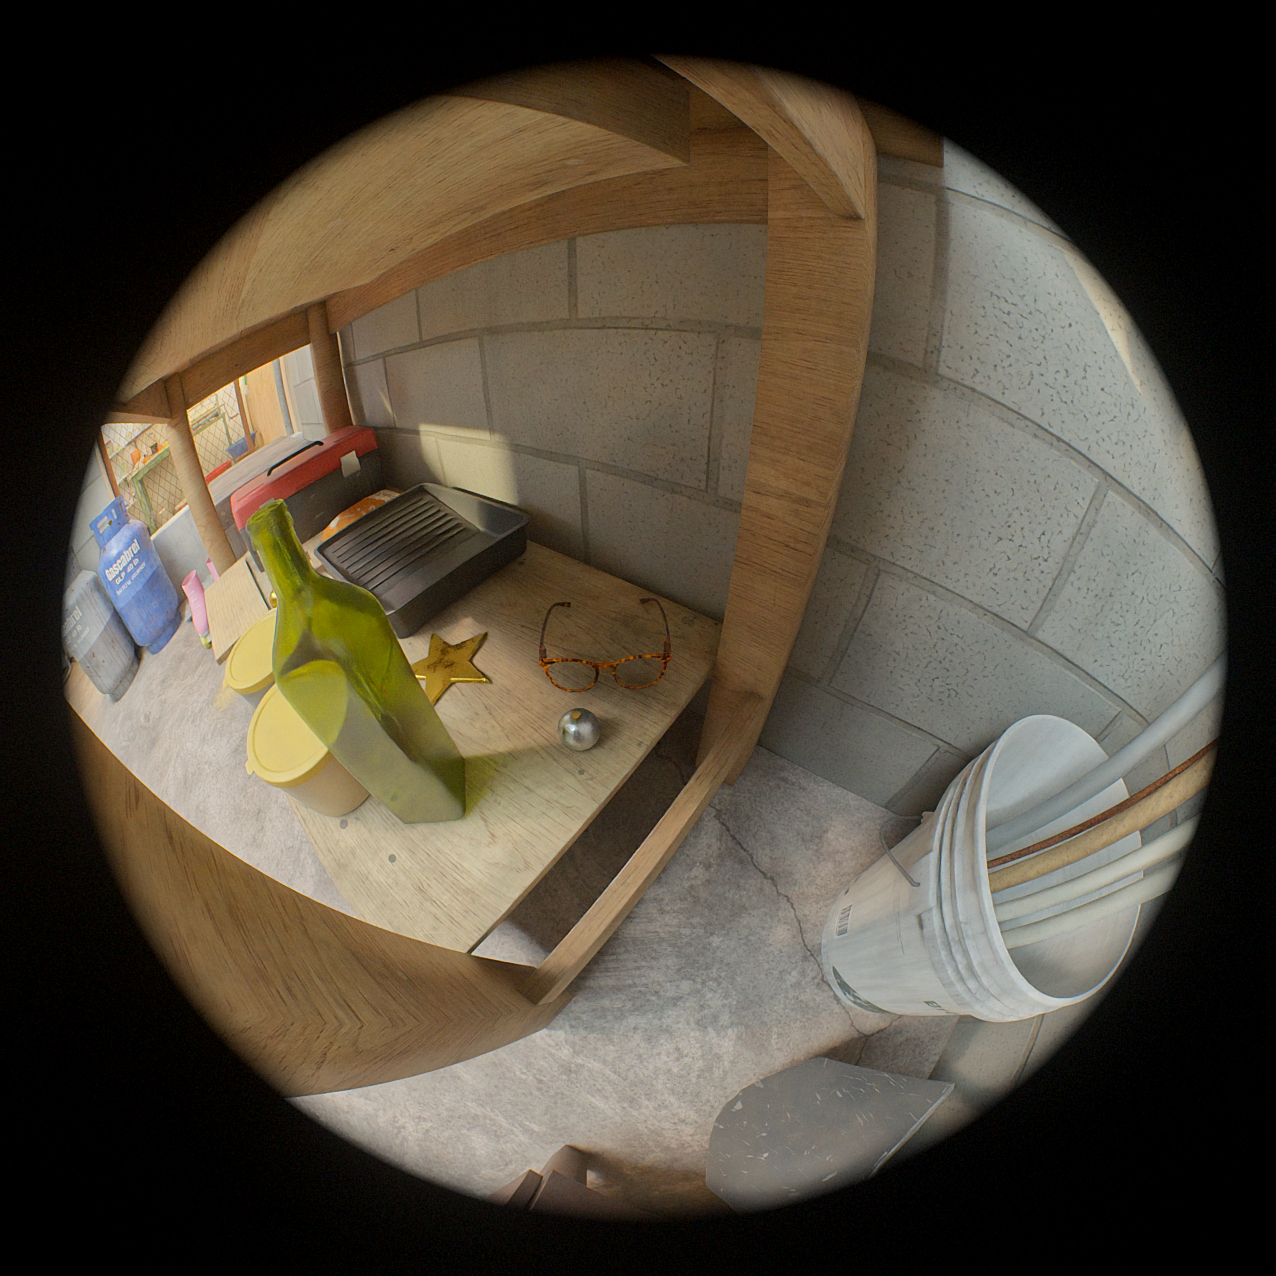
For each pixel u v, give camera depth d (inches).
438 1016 4.40
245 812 20.02
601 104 2.55
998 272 5.48
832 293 7.71
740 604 16.54
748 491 13.39
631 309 14.50
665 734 28.00
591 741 15.42
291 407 50.16
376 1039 2.79
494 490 27.89
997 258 5.10
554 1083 11.78
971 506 11.61
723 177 7.23
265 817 20.29
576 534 25.62
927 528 13.30
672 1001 15.84
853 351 8.55
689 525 20.32
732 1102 10.54
